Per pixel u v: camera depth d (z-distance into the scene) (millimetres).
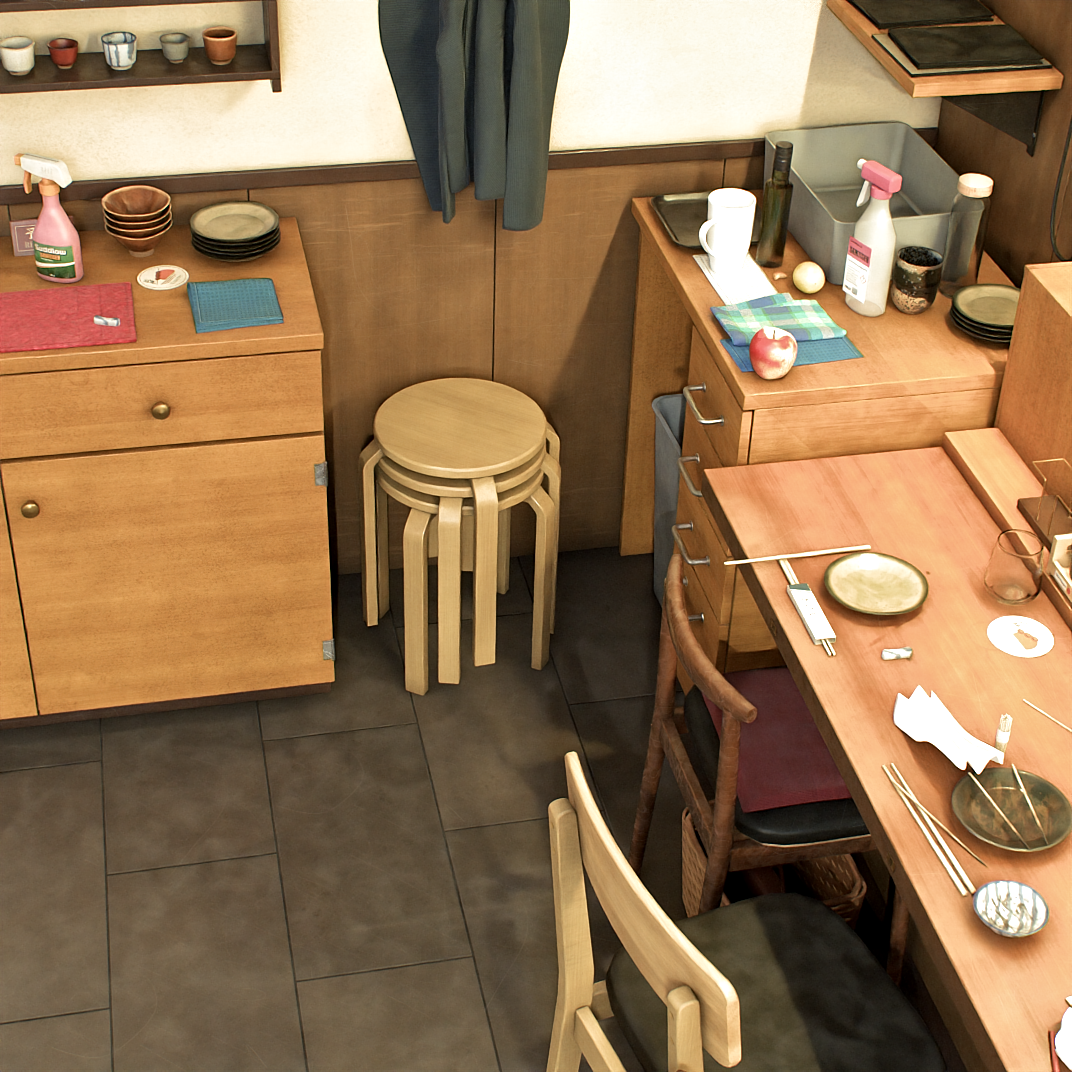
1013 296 3282
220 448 3279
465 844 3400
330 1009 3084
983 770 2479
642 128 3601
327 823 3433
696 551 3443
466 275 3701
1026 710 2612
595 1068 2571
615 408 3954
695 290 3355
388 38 3388
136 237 3350
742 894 3214
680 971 2163
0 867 3321
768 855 2885
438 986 3130
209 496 3330
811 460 3114
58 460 3225
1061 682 2664
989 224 3542
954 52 3221
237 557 3417
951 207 3507
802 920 2670
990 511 2995
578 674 3799
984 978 2215
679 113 3599
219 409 3234
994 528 2969
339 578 4037
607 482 4058
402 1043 3032
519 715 3691
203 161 3453
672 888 3326
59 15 3248
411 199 3584
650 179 3666
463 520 3928
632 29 3482
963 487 3062
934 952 2287
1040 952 2250
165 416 3191
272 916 3246
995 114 3287
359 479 3609
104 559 3359
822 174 3687
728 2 3492
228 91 3388
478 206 3621
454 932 3228
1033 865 2368
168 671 3530
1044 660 2703
